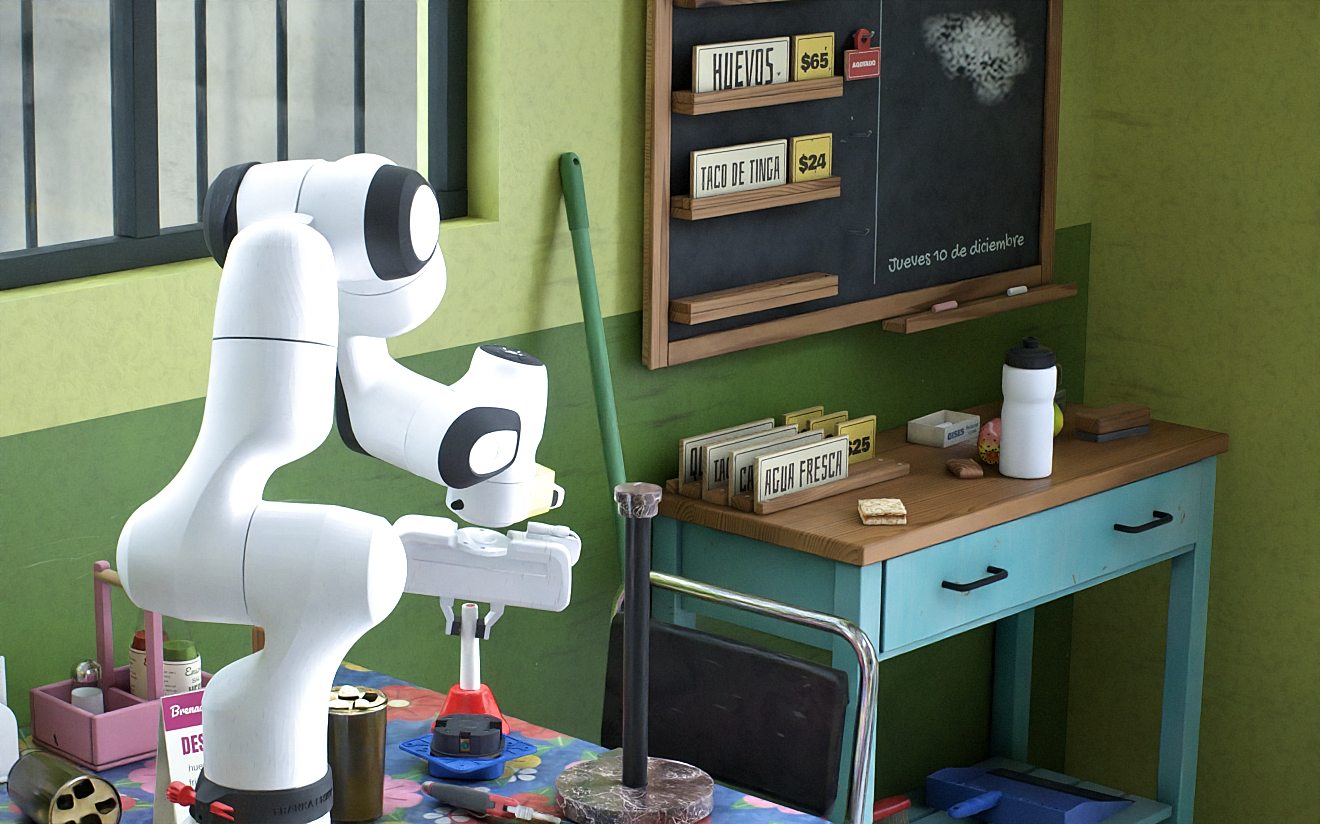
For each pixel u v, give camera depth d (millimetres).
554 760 3115
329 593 2533
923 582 3879
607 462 3810
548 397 3844
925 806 4475
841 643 3823
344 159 2780
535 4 3712
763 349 4147
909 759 4566
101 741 3043
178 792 2601
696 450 4002
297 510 2565
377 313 2818
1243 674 4626
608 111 3841
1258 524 4565
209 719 2590
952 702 4626
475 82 3718
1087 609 4816
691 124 3924
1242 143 4479
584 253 3787
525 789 3028
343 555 2532
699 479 4017
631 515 2899
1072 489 4088
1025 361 4063
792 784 3350
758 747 3385
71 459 3291
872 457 4146
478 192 3744
